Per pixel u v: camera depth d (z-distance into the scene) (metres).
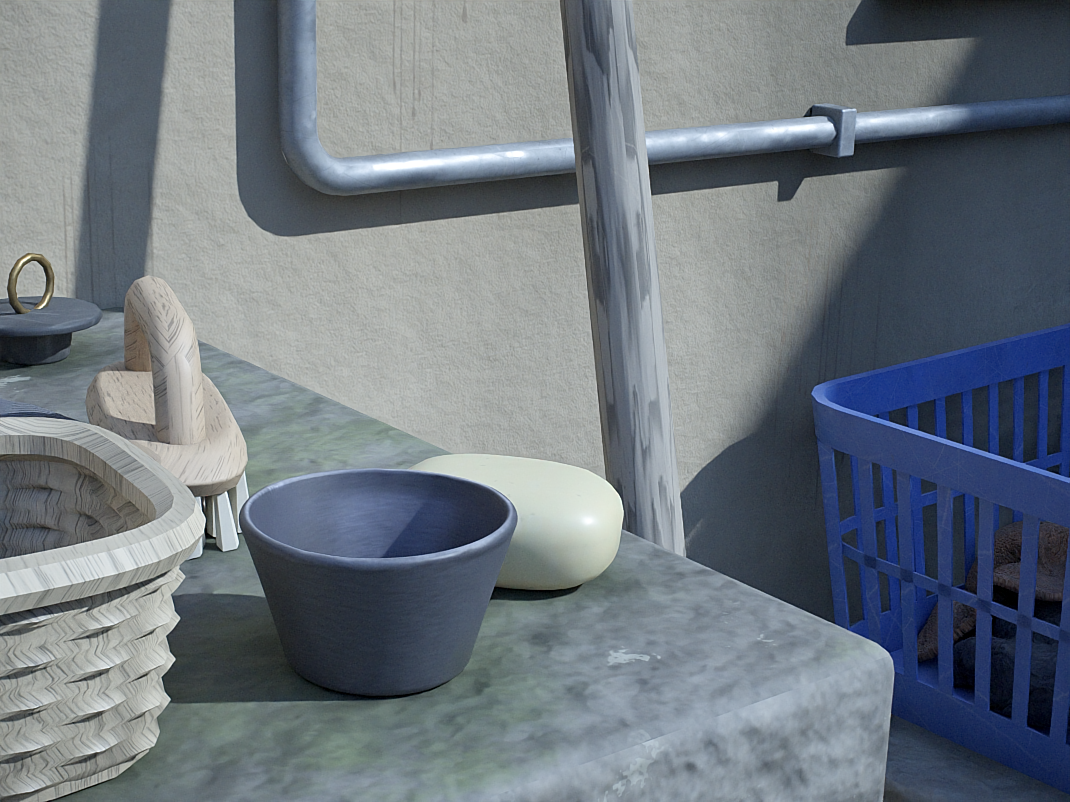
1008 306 1.545
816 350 1.411
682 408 1.337
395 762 0.538
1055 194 1.548
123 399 0.736
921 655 1.411
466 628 0.578
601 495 0.662
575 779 0.543
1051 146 1.529
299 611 0.565
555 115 1.200
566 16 0.936
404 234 1.150
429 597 0.558
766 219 1.343
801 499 1.442
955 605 1.450
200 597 0.648
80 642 0.497
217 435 0.696
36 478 0.593
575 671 0.599
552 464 0.678
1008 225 1.519
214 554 0.686
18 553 0.597
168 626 0.526
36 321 0.902
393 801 0.516
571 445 1.279
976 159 1.473
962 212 1.479
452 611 0.567
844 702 0.611
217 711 0.565
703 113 1.280
